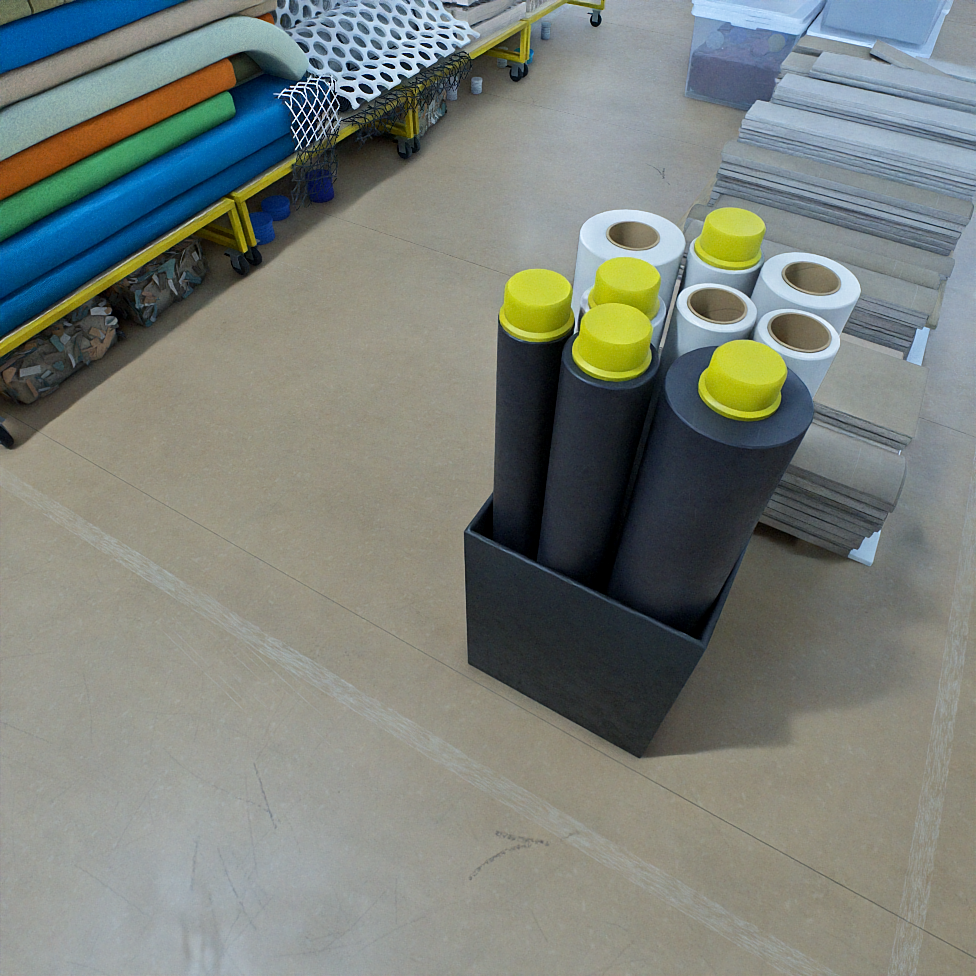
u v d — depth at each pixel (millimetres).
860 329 2115
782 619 1714
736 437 783
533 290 857
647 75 3977
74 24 1823
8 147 1796
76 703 1565
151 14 2029
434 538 1867
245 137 2384
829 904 1315
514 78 3880
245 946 1268
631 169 3223
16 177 1851
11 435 2106
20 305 1930
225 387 2247
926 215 2319
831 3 3329
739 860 1366
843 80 2574
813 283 1006
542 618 1274
